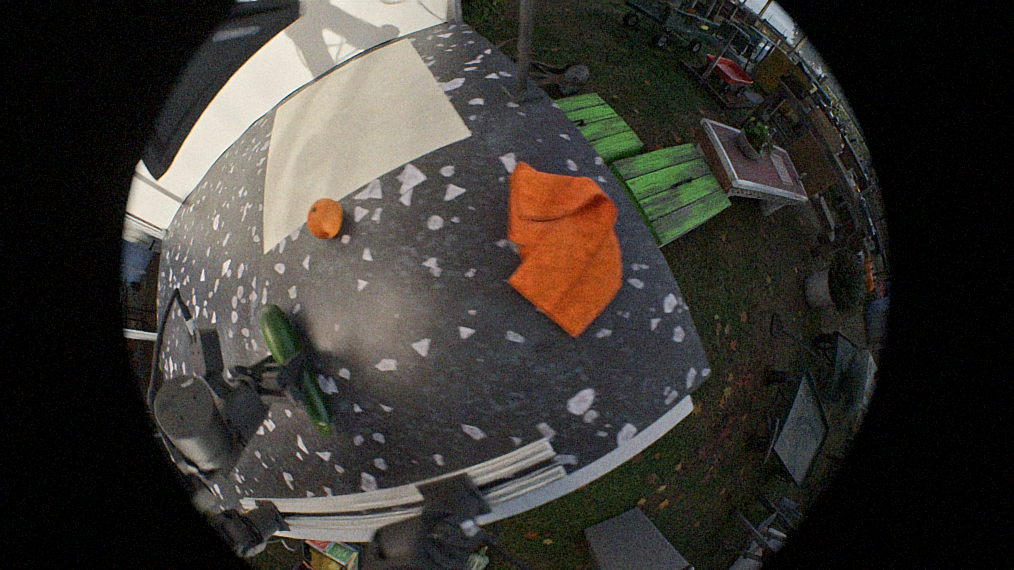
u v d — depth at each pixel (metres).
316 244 0.316
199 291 0.292
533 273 0.297
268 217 0.327
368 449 0.257
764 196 1.018
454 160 0.344
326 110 0.381
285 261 0.310
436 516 0.147
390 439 0.263
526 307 0.301
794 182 0.956
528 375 0.285
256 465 0.226
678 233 0.909
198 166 0.329
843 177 0.686
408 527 0.124
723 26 0.960
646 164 0.979
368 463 0.252
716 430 1.046
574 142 0.355
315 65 0.386
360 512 0.230
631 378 0.283
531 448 0.250
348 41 0.385
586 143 0.355
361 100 0.382
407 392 0.277
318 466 0.243
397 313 0.297
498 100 0.374
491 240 0.318
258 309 0.292
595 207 0.311
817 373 1.066
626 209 0.331
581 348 0.292
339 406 0.268
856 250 1.301
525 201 0.307
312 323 0.291
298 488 0.228
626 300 0.304
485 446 0.265
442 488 0.216
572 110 1.038
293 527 0.186
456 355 0.289
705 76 1.566
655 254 0.318
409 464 0.256
